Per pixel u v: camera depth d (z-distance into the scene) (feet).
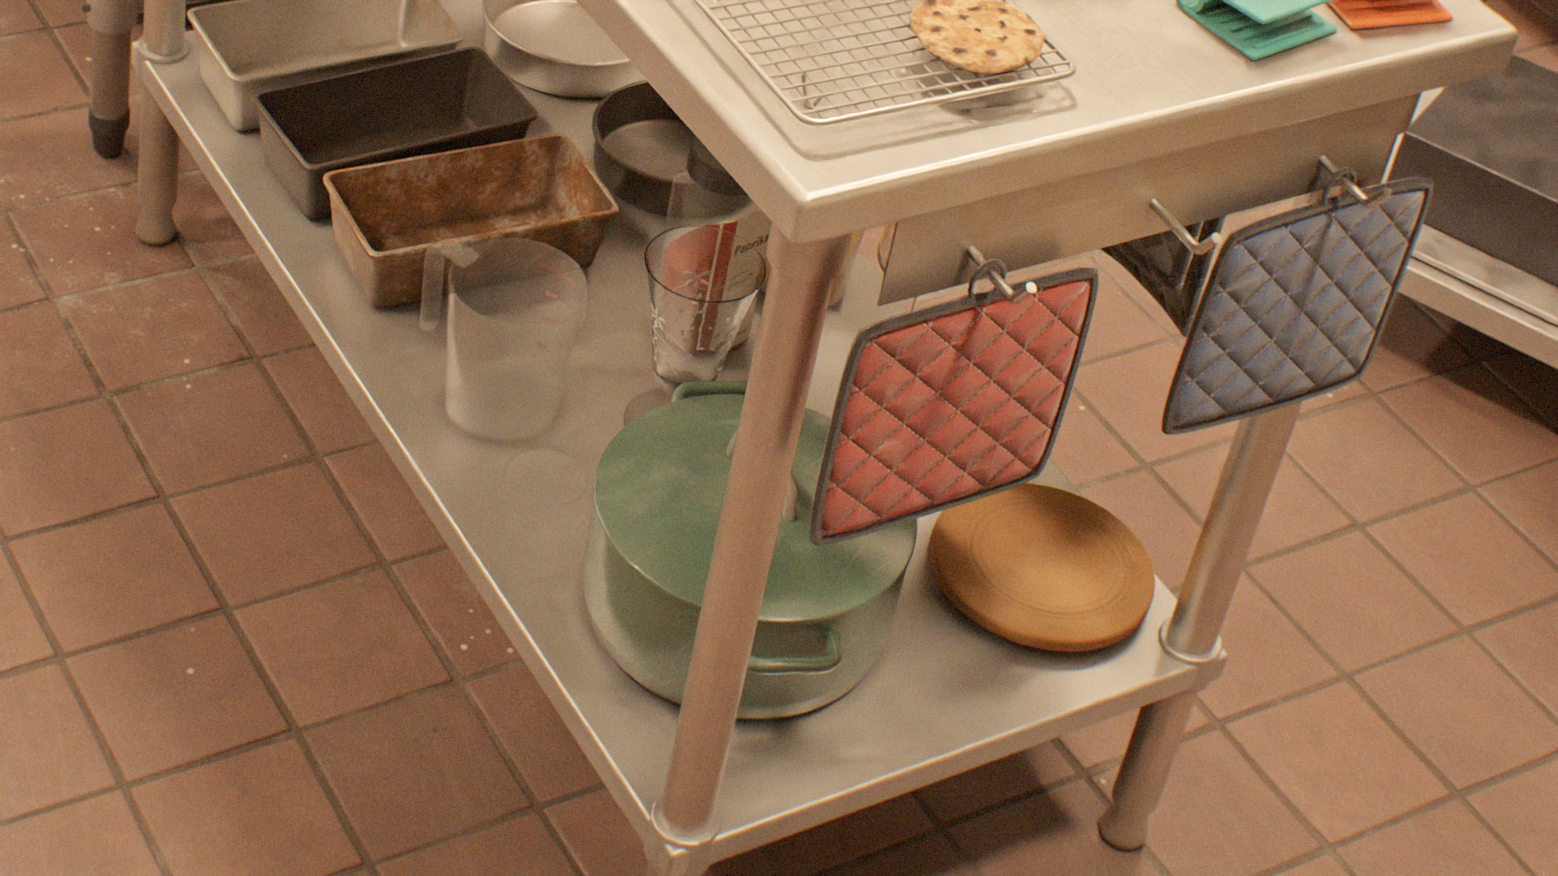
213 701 7.968
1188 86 5.933
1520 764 8.462
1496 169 9.688
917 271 5.761
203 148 8.823
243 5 9.091
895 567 7.050
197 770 7.754
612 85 9.325
